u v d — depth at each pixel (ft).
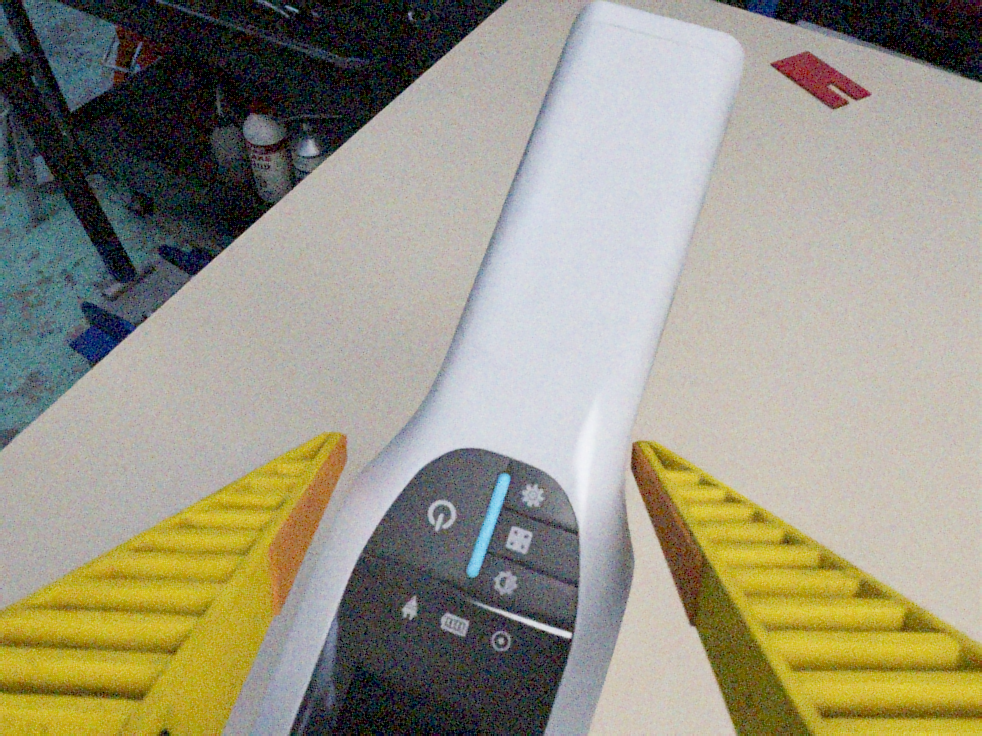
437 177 1.849
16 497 1.272
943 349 1.587
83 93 6.040
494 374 0.500
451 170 1.868
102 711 0.248
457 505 0.489
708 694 1.134
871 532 1.314
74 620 0.301
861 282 1.699
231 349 1.491
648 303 0.510
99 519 1.256
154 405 1.401
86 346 4.155
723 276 1.688
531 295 0.512
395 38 2.774
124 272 4.235
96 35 6.585
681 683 1.142
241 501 0.435
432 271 1.651
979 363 1.569
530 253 0.519
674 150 0.533
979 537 1.318
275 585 0.381
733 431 1.431
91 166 4.772
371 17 2.730
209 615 0.307
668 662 1.160
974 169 1.990
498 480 0.489
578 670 0.468
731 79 0.556
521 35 2.285
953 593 1.251
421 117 1.999
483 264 0.536
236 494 0.436
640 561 1.261
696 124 0.538
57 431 1.356
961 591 1.254
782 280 1.690
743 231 1.785
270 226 1.713
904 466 1.402
